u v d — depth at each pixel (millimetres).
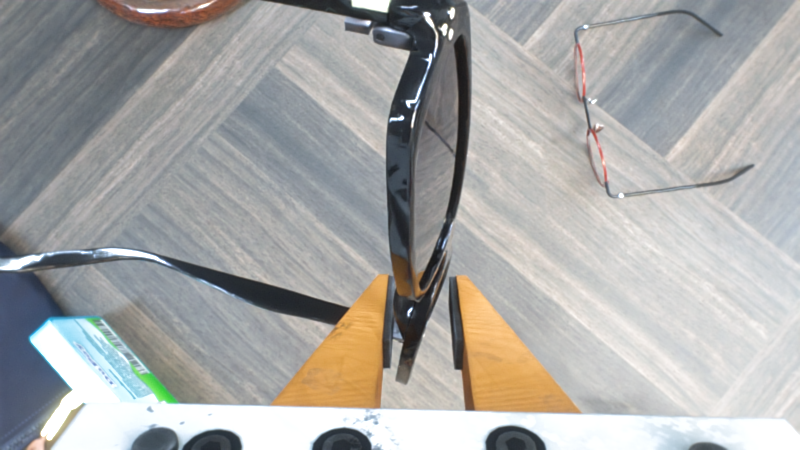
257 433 88
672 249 496
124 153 518
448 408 483
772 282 490
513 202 504
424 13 80
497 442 85
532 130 512
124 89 526
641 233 498
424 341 490
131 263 505
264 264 502
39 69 530
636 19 488
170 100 523
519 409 117
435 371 487
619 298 491
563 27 524
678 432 87
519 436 86
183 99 523
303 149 514
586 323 489
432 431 88
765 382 480
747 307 488
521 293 494
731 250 494
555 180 506
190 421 90
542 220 501
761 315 487
